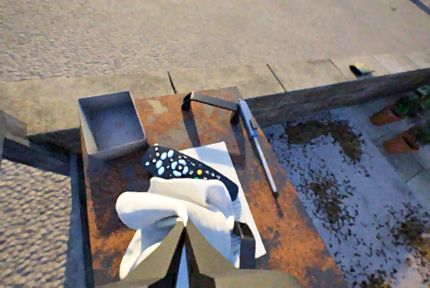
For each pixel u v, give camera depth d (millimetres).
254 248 212
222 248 185
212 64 1514
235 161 317
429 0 6843
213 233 155
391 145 1491
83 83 540
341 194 1188
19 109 455
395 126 1776
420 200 1356
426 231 1222
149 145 285
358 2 3843
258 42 1897
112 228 223
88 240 526
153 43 1448
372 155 1467
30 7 1290
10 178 772
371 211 1184
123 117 299
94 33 1330
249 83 748
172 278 68
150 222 155
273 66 860
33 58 1091
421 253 1115
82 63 1168
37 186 783
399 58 1377
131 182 255
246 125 350
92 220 222
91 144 239
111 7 1535
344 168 1311
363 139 1531
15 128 402
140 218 150
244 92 712
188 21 1742
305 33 2327
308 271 259
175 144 303
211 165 301
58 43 1197
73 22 1329
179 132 316
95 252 208
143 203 144
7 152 411
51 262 679
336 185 1214
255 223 273
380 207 1221
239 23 1992
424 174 1524
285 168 1172
